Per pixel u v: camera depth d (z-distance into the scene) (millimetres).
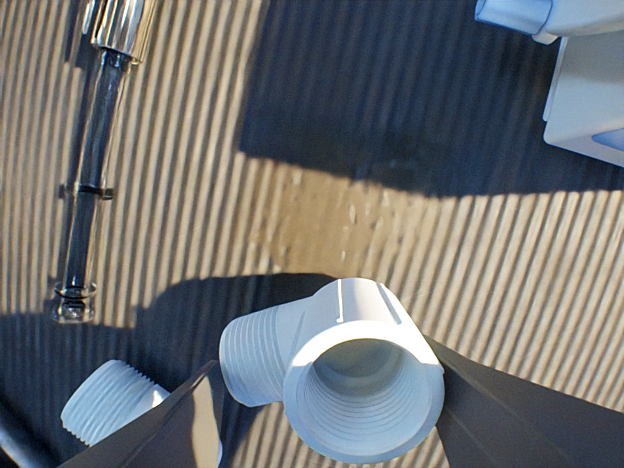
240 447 144
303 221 124
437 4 109
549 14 87
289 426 140
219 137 122
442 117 115
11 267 139
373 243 124
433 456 138
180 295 134
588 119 87
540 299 123
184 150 124
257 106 119
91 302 138
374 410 89
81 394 111
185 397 78
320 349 72
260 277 130
